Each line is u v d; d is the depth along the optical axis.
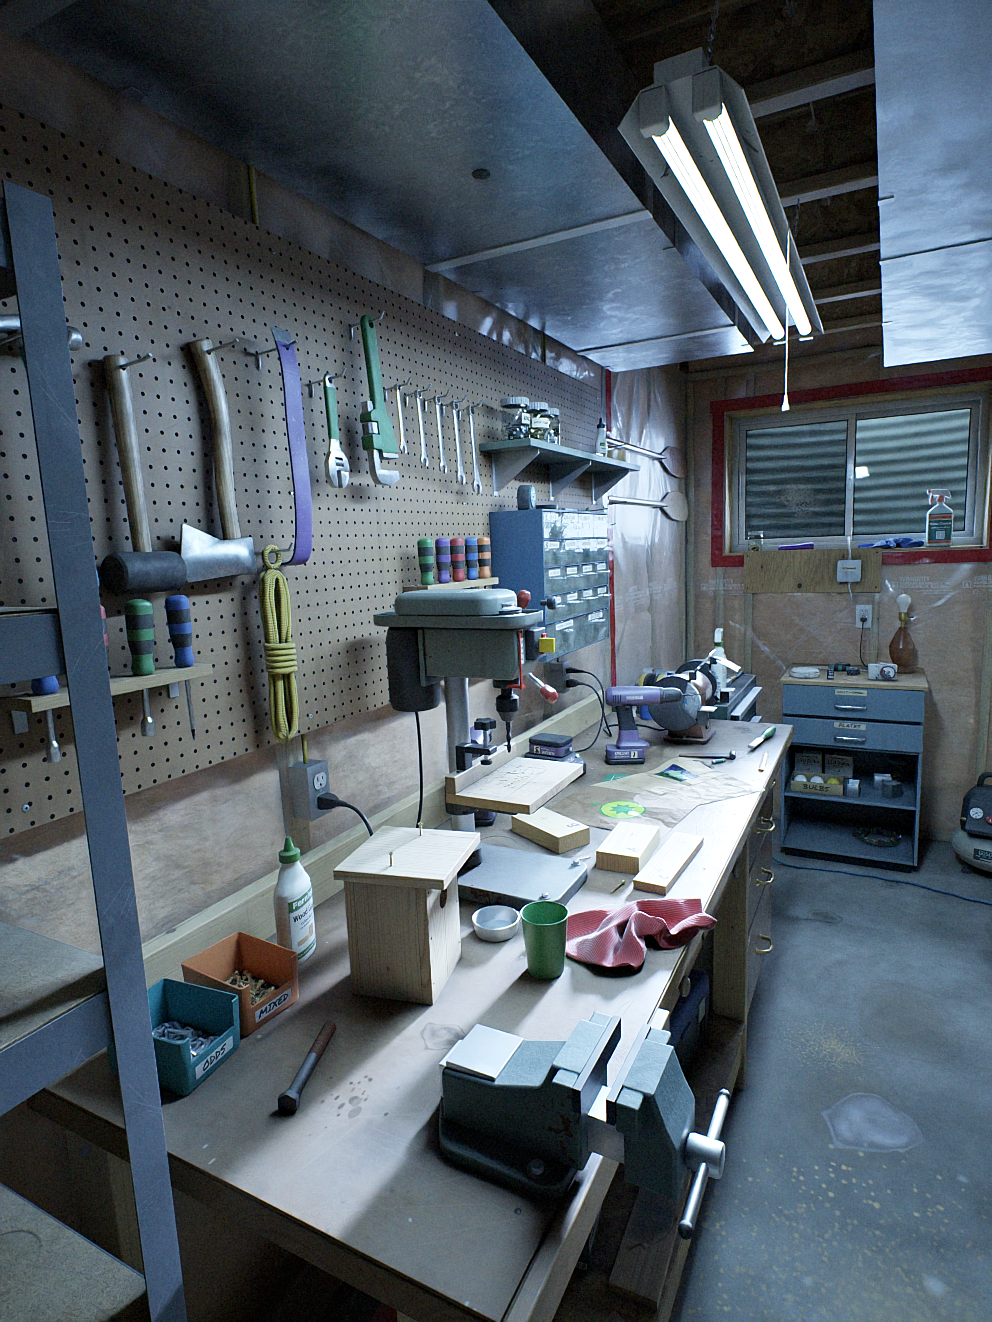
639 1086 0.717
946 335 2.451
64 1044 0.589
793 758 3.856
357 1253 0.698
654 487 3.495
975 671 3.515
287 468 1.303
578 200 1.376
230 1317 1.310
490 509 1.970
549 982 1.109
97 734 0.603
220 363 1.166
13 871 0.950
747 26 1.493
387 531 1.569
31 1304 0.699
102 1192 0.940
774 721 3.979
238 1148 0.823
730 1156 1.862
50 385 0.560
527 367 2.139
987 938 2.796
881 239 1.623
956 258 1.756
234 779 1.296
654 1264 1.351
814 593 3.780
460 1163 0.785
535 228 1.492
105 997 0.620
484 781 1.382
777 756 2.188
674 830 1.666
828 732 3.377
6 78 0.918
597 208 1.413
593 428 2.627
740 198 1.107
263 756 1.371
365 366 1.486
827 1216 1.688
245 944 1.143
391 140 1.143
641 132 0.902
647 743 2.176
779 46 1.473
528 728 2.345
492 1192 0.753
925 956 2.695
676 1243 1.410
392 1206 0.742
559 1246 0.694
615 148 1.262
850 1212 1.695
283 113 1.064
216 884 1.252
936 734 3.622
